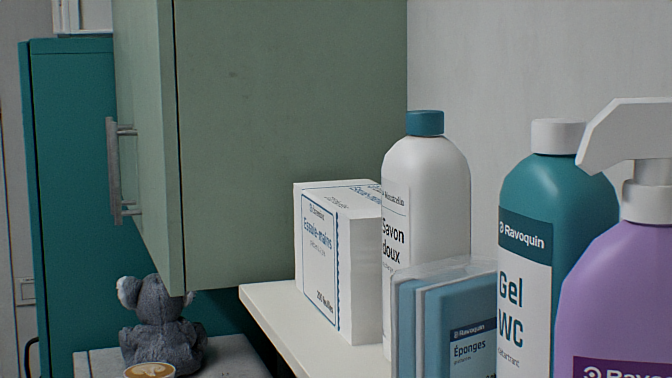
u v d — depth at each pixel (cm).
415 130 83.4
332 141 122.4
